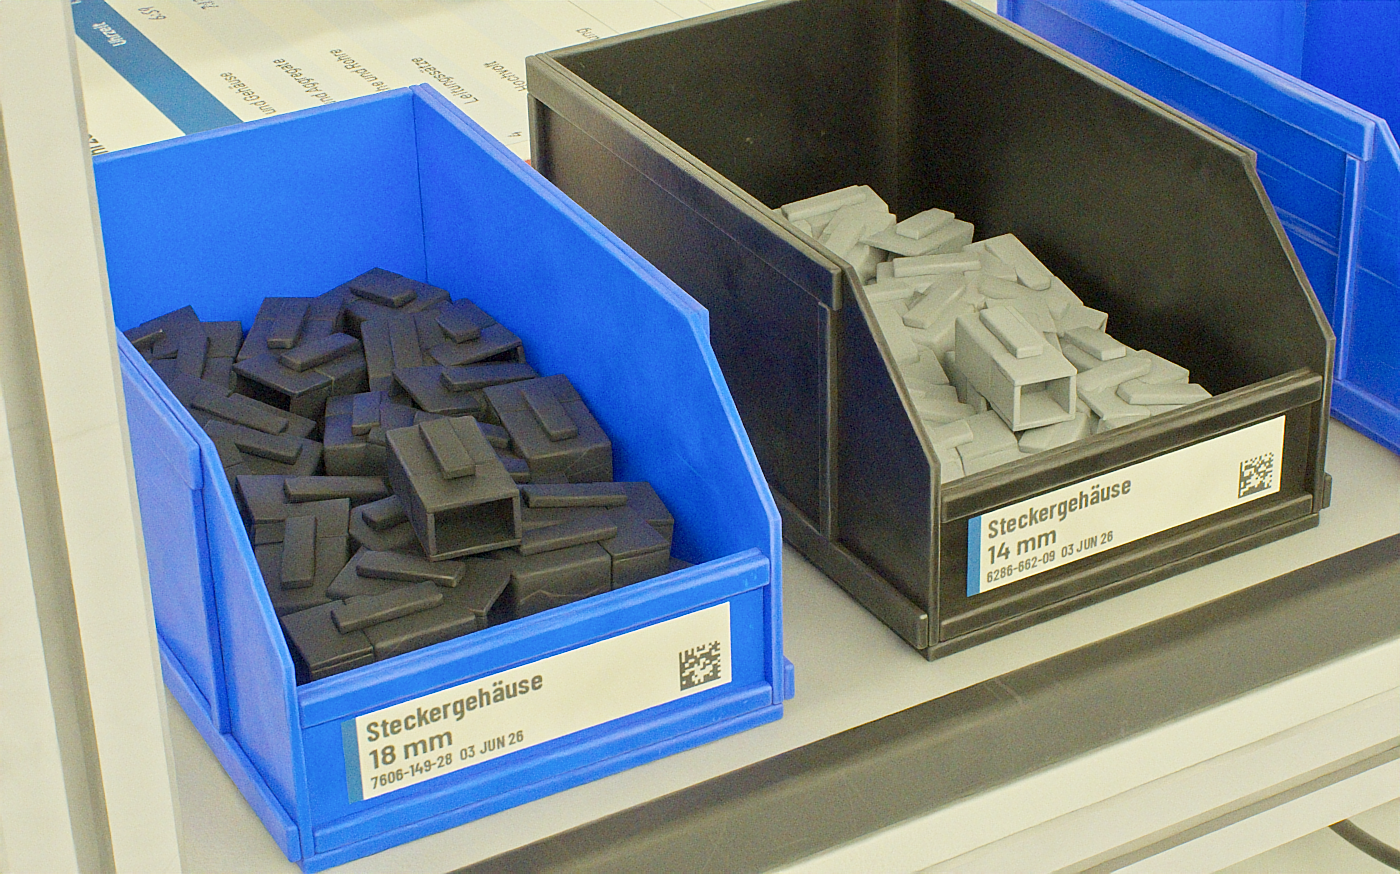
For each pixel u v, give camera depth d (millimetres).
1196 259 655
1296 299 628
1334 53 800
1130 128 663
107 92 862
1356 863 1095
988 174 720
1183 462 619
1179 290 664
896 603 603
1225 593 623
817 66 730
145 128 839
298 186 672
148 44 894
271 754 546
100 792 466
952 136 729
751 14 714
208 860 553
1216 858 606
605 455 607
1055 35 738
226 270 672
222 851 555
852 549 619
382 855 553
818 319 600
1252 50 801
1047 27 740
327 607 556
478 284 670
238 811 566
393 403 628
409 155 682
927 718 555
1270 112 672
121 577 449
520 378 634
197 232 664
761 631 579
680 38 707
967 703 559
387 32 897
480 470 568
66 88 412
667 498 605
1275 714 597
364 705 537
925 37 728
